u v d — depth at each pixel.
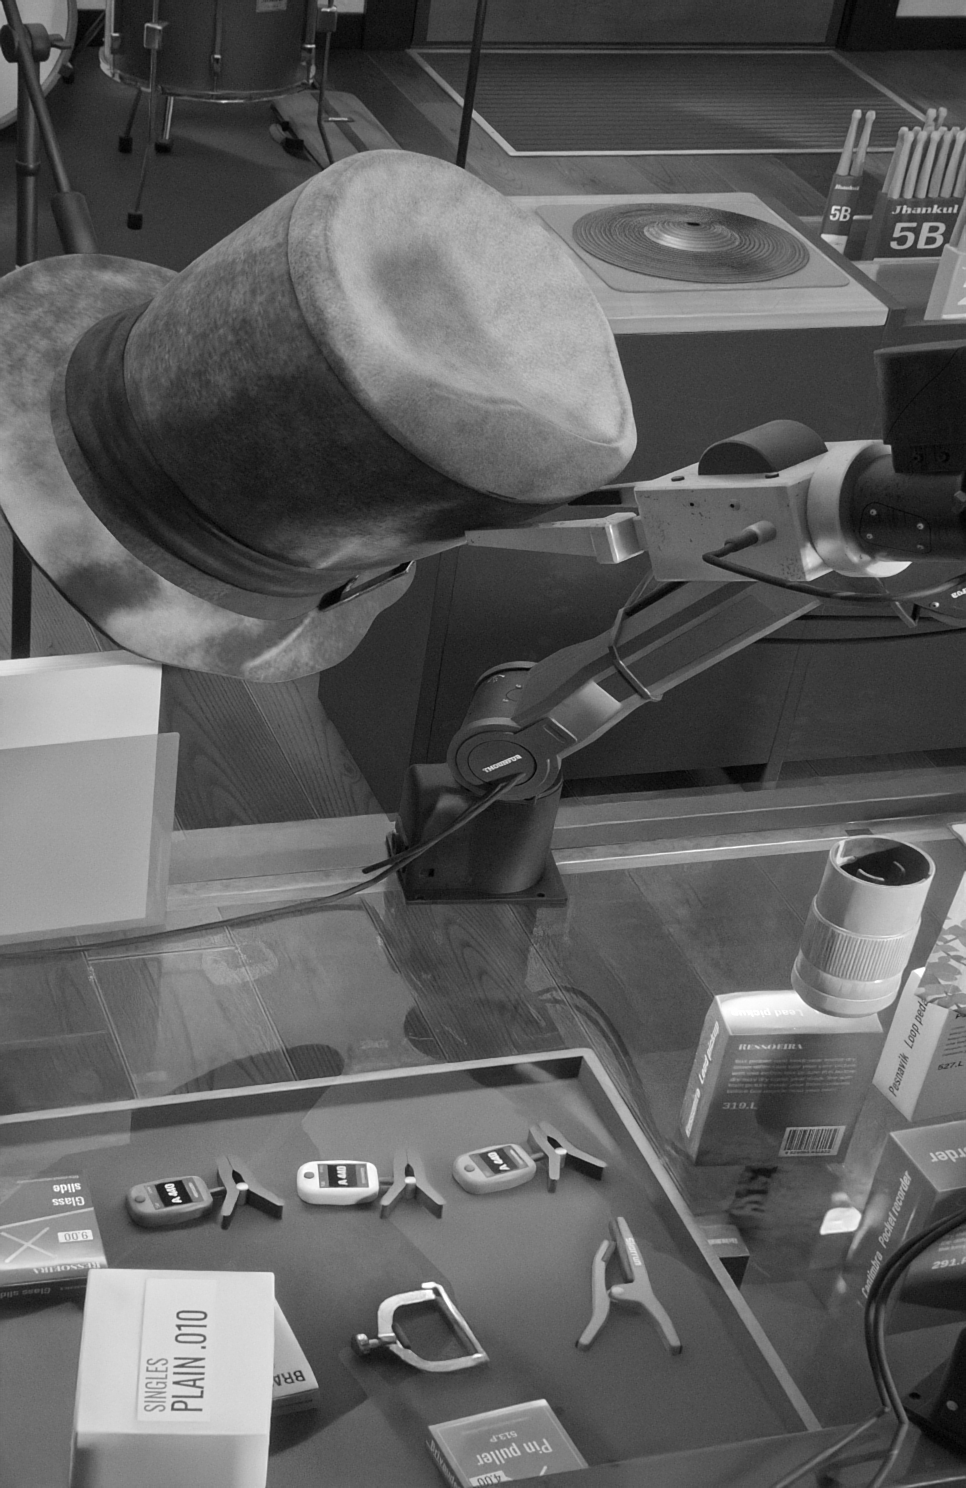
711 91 5.844
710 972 2.998
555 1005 2.917
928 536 1.125
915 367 1.101
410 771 1.550
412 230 1.262
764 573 1.122
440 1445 1.471
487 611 2.974
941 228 3.035
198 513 1.289
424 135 5.420
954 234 2.864
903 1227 1.568
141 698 1.408
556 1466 1.466
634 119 5.624
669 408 2.852
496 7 5.911
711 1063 1.686
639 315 2.761
